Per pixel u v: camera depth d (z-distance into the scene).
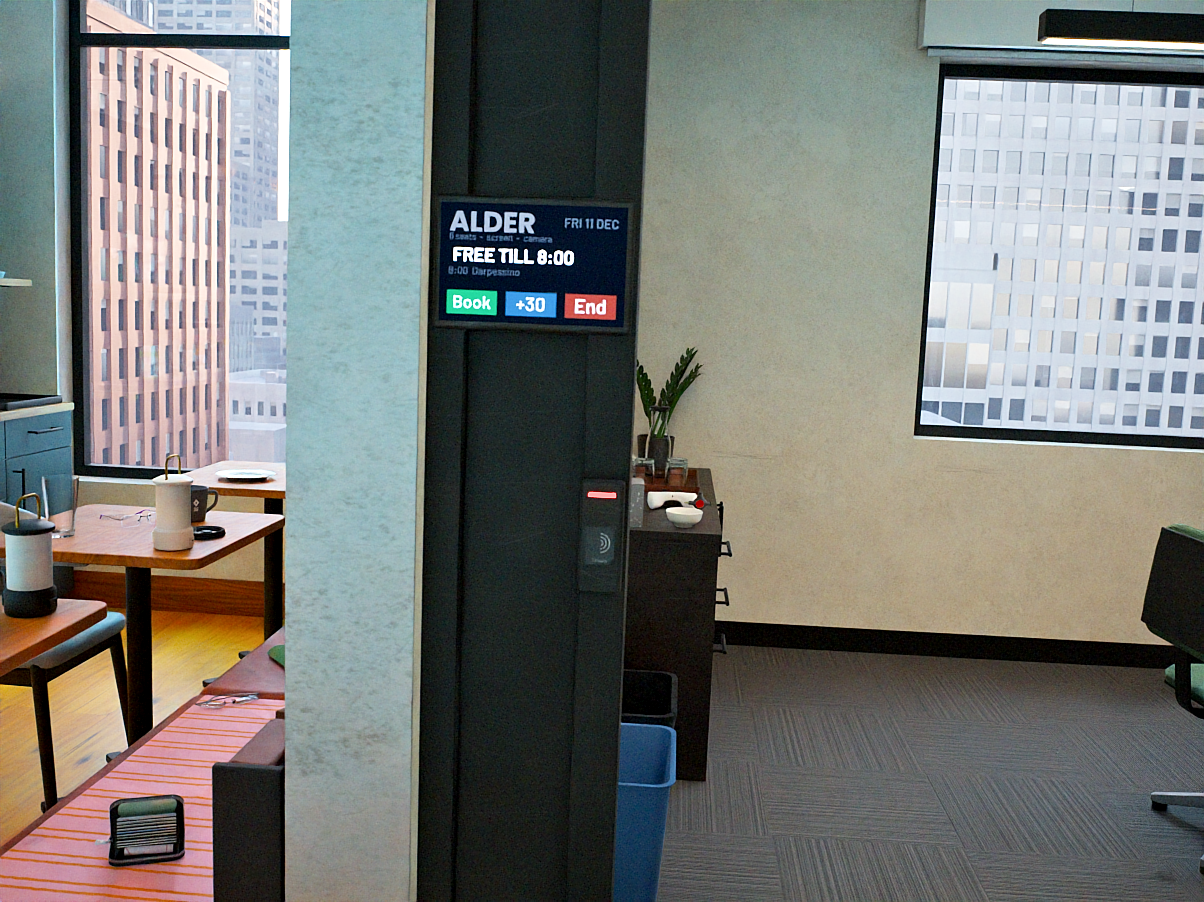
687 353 4.511
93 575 4.856
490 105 1.171
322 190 1.143
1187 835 3.051
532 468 1.214
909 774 3.412
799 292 4.511
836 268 4.489
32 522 2.104
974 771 3.452
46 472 4.494
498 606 1.235
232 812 1.236
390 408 1.164
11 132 4.668
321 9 1.121
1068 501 4.531
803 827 3.027
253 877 1.243
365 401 1.165
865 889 2.704
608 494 1.169
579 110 1.165
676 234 4.519
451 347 1.186
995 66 4.466
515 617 1.235
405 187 1.136
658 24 4.427
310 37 1.125
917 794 3.267
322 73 1.129
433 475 1.204
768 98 4.430
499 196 1.162
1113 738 3.773
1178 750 3.681
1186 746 3.719
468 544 1.229
